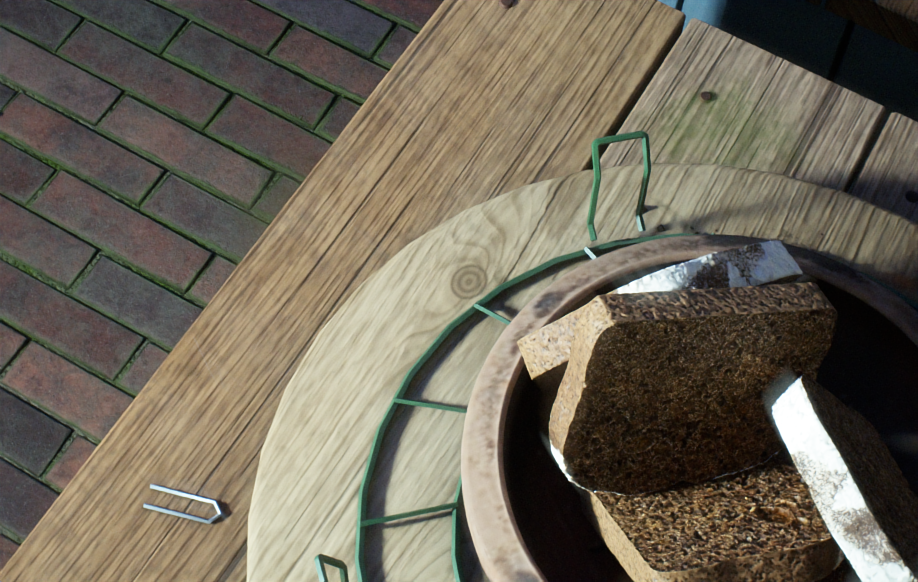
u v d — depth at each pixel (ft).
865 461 2.256
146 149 6.667
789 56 4.017
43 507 5.791
